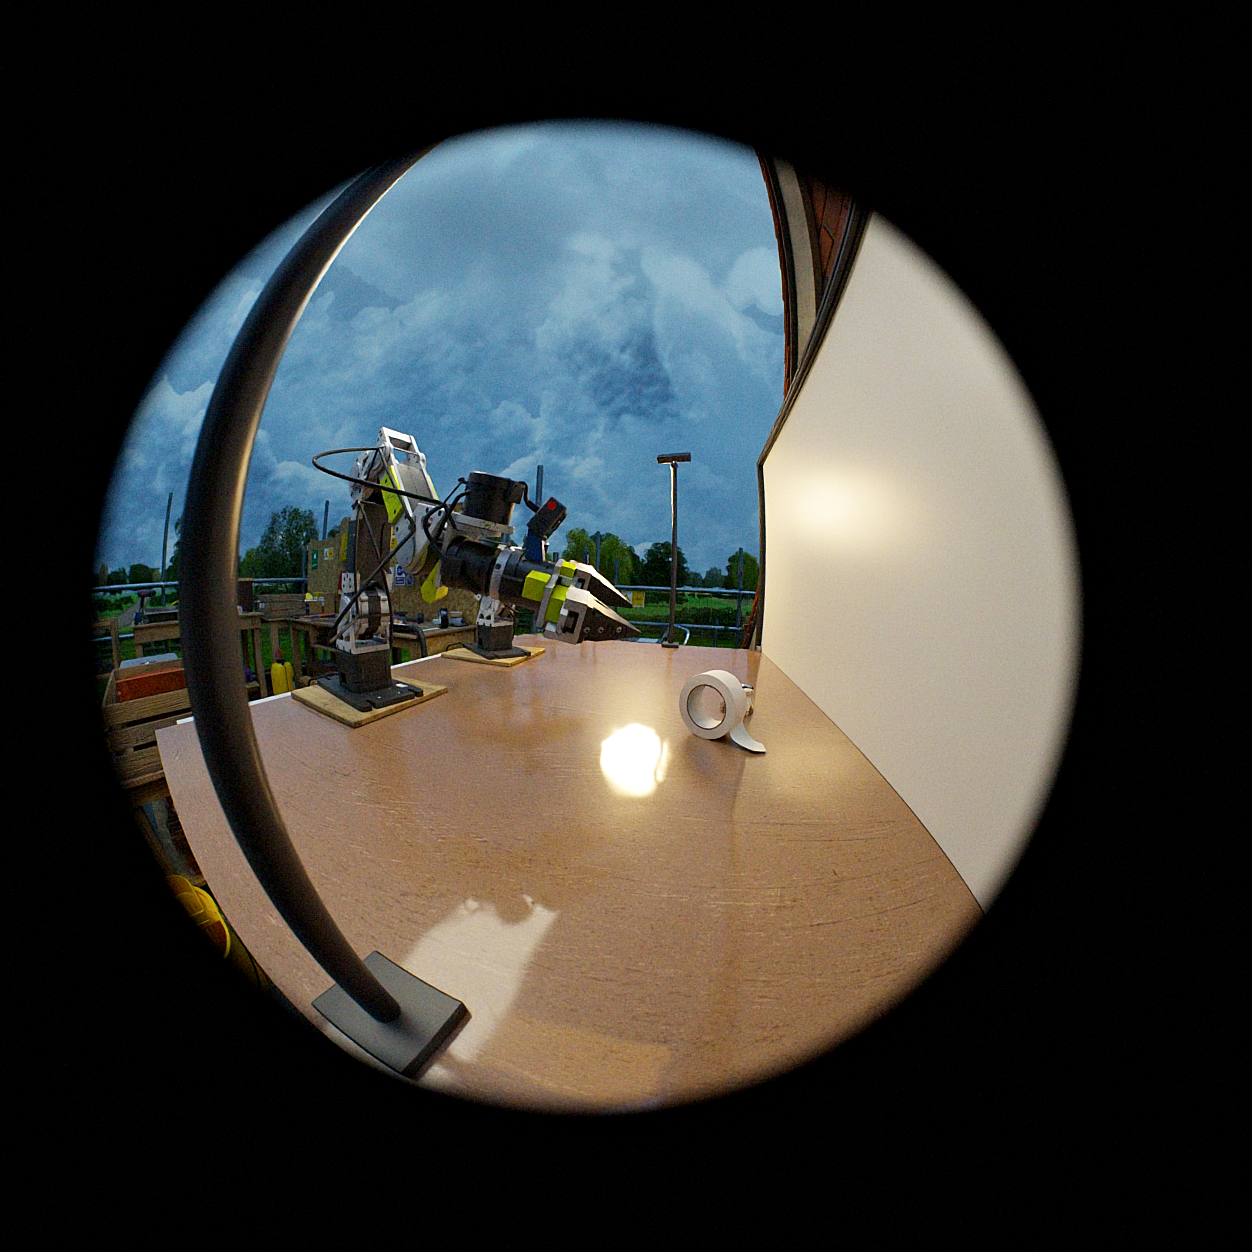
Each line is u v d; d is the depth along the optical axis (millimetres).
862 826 208
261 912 87
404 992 78
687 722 468
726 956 121
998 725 113
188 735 228
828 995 67
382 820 232
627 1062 57
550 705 578
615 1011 91
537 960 126
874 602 360
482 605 937
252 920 76
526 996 99
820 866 178
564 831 256
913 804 202
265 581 2600
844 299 252
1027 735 77
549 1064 56
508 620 981
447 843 223
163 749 169
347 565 476
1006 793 82
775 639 932
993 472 114
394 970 90
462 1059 50
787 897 157
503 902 171
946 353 117
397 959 105
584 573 427
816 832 220
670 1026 78
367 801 253
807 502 637
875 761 304
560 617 291
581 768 369
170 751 176
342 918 119
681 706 477
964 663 170
